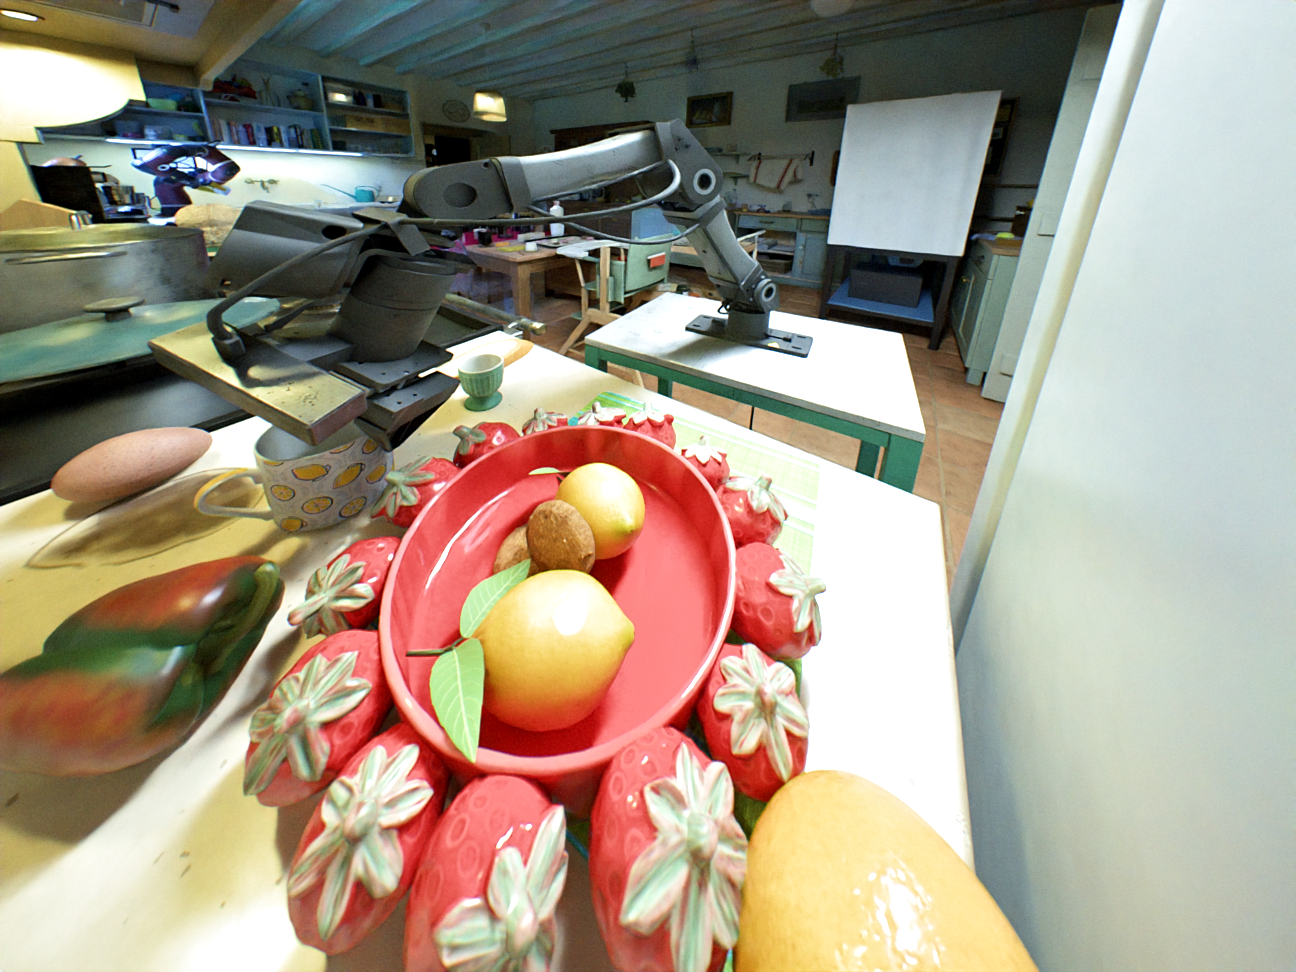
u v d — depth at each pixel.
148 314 0.436
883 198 2.147
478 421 0.399
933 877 0.107
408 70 4.078
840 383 0.466
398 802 0.130
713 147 3.989
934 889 0.104
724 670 0.164
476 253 2.114
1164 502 0.127
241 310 0.478
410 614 0.211
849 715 0.181
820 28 2.936
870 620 0.221
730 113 3.983
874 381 0.472
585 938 0.127
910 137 2.032
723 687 0.158
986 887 0.188
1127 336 0.163
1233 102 0.131
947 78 2.957
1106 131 0.219
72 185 1.273
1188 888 0.097
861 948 0.096
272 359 0.214
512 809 0.126
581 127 4.779
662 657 0.197
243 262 0.205
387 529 0.275
